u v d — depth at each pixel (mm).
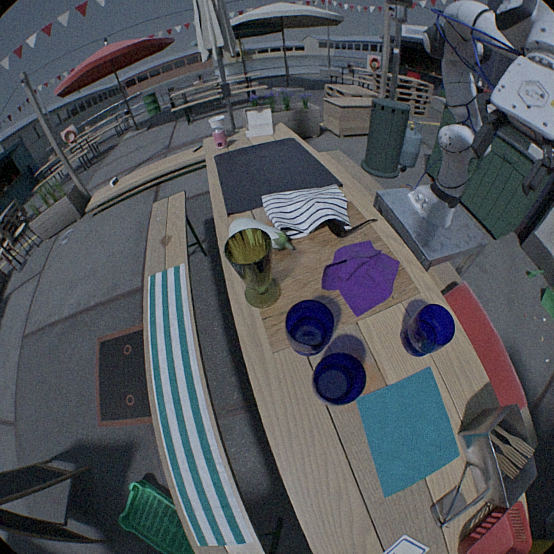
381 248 554
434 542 145
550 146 81
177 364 720
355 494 257
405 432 309
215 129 927
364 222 572
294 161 848
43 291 1654
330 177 737
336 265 535
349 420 342
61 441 808
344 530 214
